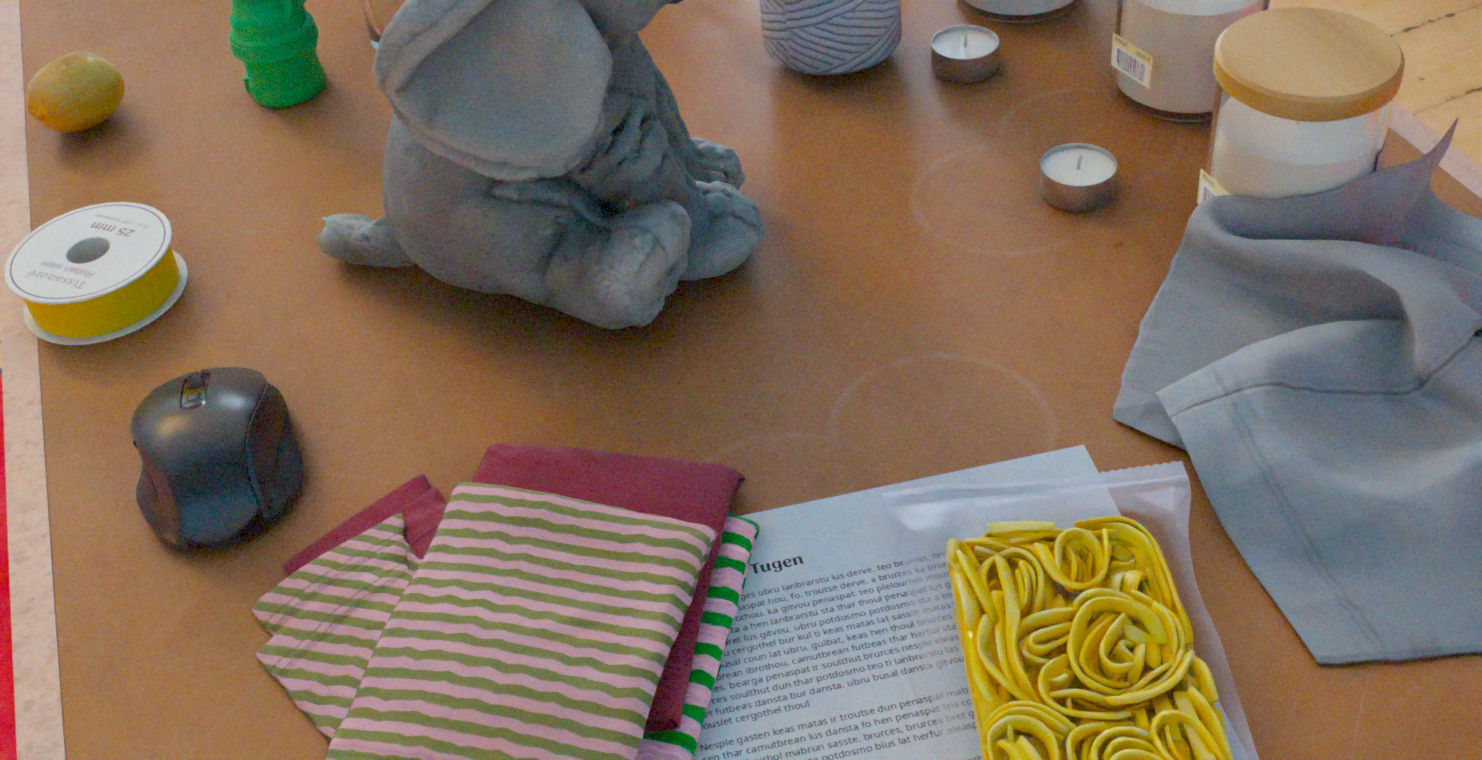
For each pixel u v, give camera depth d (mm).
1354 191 729
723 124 903
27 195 910
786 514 675
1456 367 675
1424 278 687
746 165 871
